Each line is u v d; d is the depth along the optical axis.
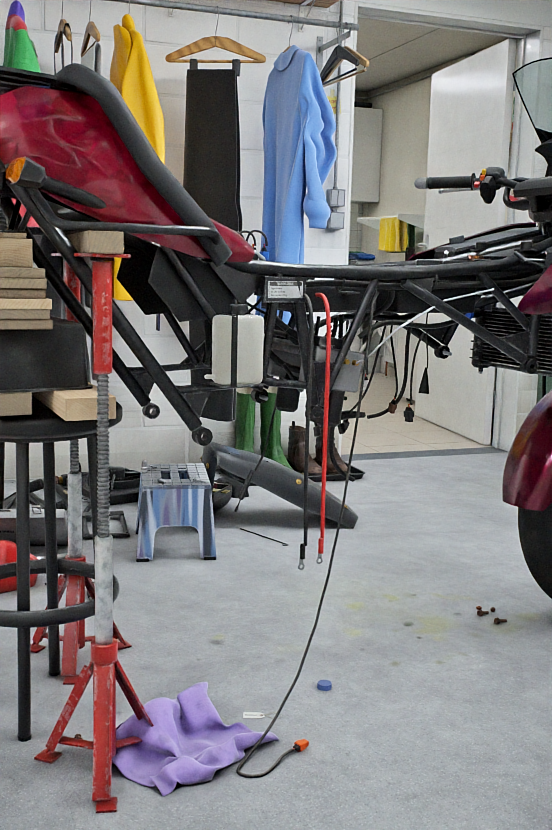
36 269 1.542
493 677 2.120
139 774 1.682
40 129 1.595
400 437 5.029
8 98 1.579
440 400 5.368
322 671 2.128
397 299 1.987
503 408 4.742
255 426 4.189
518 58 4.524
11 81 1.640
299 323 1.824
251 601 2.554
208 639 2.291
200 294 1.733
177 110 3.840
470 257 2.183
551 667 2.181
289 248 3.587
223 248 1.698
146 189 1.655
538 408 2.376
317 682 2.072
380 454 4.565
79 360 1.704
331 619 2.440
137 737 1.736
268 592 2.626
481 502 3.689
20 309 1.535
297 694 2.012
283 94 3.647
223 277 1.762
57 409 1.657
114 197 1.644
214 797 1.619
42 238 3.573
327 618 2.446
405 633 2.360
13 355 1.647
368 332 1.894
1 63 3.580
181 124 3.855
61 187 1.612
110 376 3.924
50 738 1.717
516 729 1.884
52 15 3.614
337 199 4.098
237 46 3.500
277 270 1.782
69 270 2.002
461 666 2.174
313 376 1.859
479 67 4.825
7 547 2.814
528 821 1.572
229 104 3.528
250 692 2.016
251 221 4.025
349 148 4.123
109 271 1.541
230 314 1.695
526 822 1.569
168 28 3.772
